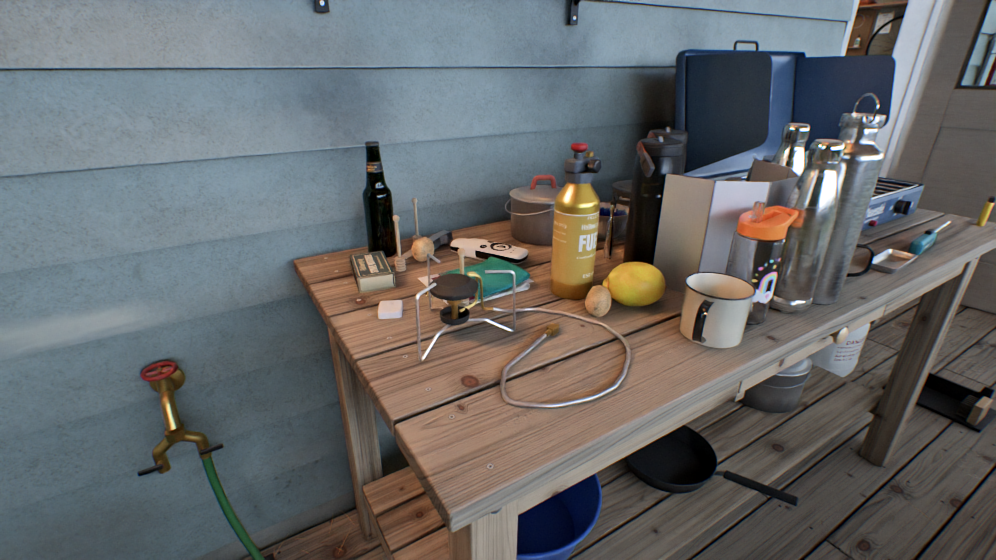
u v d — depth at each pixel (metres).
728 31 1.469
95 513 0.979
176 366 0.904
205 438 0.930
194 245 0.912
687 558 1.186
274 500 1.191
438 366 0.629
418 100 1.037
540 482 0.477
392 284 0.851
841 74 1.335
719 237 0.770
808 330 0.711
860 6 5.299
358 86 0.966
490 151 1.177
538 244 1.051
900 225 1.177
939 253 1.001
